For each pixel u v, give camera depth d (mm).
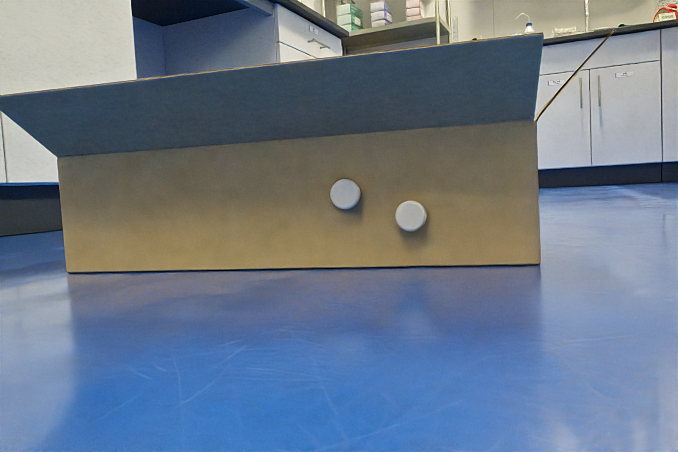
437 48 343
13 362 228
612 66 3089
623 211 922
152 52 2372
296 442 141
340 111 407
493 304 286
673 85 2922
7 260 659
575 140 3136
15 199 1226
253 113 417
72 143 475
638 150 3013
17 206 1230
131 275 470
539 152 3220
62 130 459
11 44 1163
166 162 472
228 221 462
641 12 3534
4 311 339
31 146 1200
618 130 3044
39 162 1216
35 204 1271
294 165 444
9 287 439
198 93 401
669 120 2943
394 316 271
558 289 315
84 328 282
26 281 468
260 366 205
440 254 421
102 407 173
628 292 297
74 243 501
